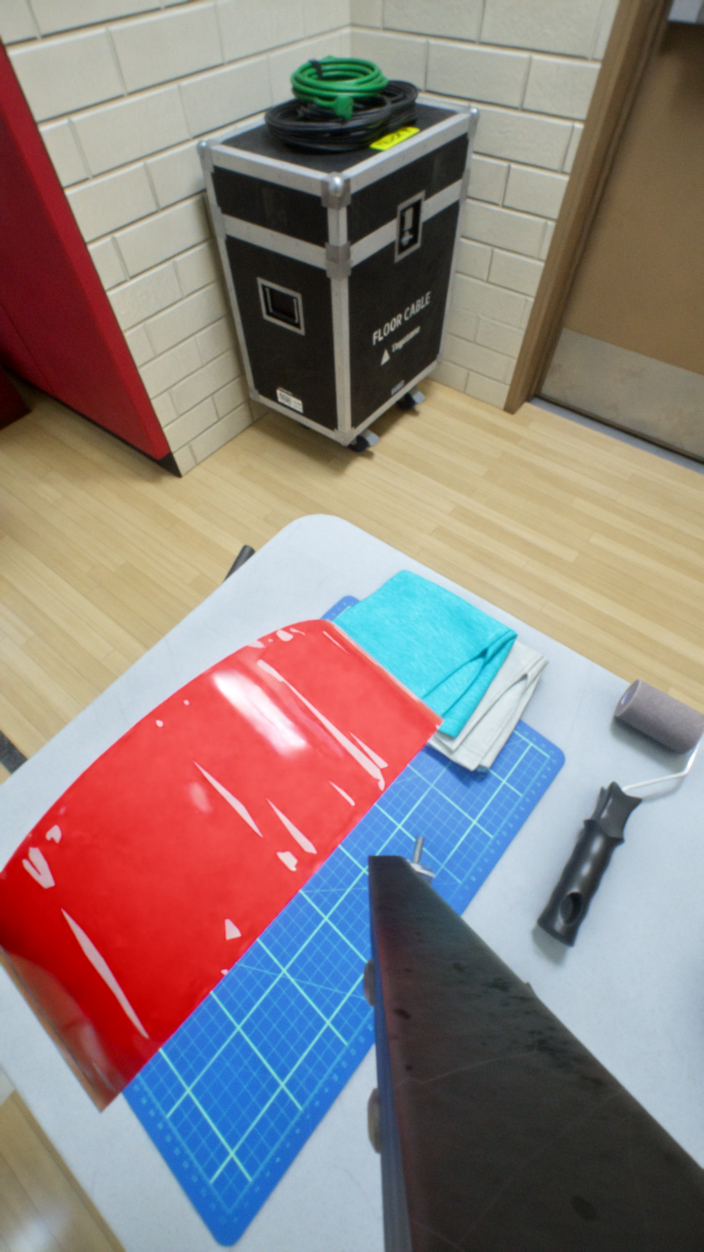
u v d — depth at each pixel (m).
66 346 1.453
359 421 1.594
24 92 0.920
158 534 1.613
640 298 1.504
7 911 0.075
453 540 1.575
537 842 0.441
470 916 0.412
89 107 1.007
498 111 1.290
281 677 0.086
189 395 1.588
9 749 1.248
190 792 0.072
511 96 1.254
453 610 0.529
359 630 0.543
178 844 0.069
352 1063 0.364
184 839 0.070
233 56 1.168
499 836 0.442
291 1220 0.325
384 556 0.613
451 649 0.513
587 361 1.727
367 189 1.097
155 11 1.009
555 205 1.356
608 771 0.472
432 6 1.227
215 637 0.557
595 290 1.563
